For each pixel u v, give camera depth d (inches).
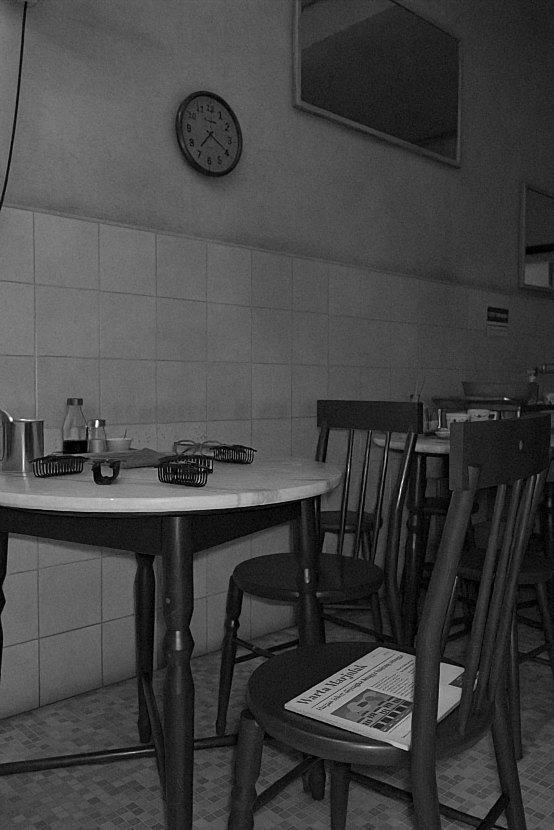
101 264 83.28
